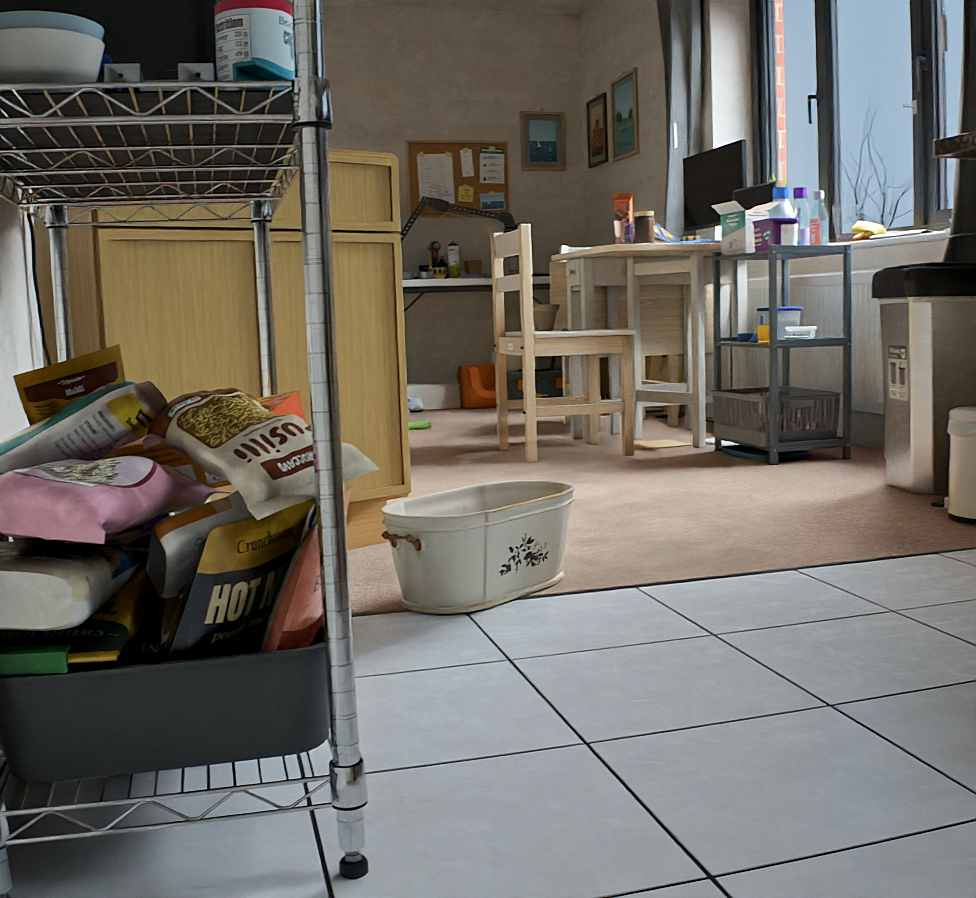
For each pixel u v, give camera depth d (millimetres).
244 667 957
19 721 913
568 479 3310
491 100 6304
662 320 4472
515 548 1912
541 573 1992
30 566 887
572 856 1004
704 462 3576
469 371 5851
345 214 2214
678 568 2128
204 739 963
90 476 912
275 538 989
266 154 1251
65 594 885
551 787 1158
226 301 2049
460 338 6438
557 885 952
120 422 1020
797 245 3391
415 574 1848
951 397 2774
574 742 1280
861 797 1096
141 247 1924
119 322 1908
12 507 855
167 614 1069
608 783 1163
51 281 2066
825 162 4325
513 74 6318
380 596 1990
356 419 2276
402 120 6184
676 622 1761
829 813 1065
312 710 990
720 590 1950
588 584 2029
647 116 5532
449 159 6275
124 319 1914
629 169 5820
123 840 1053
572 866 985
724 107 4837
